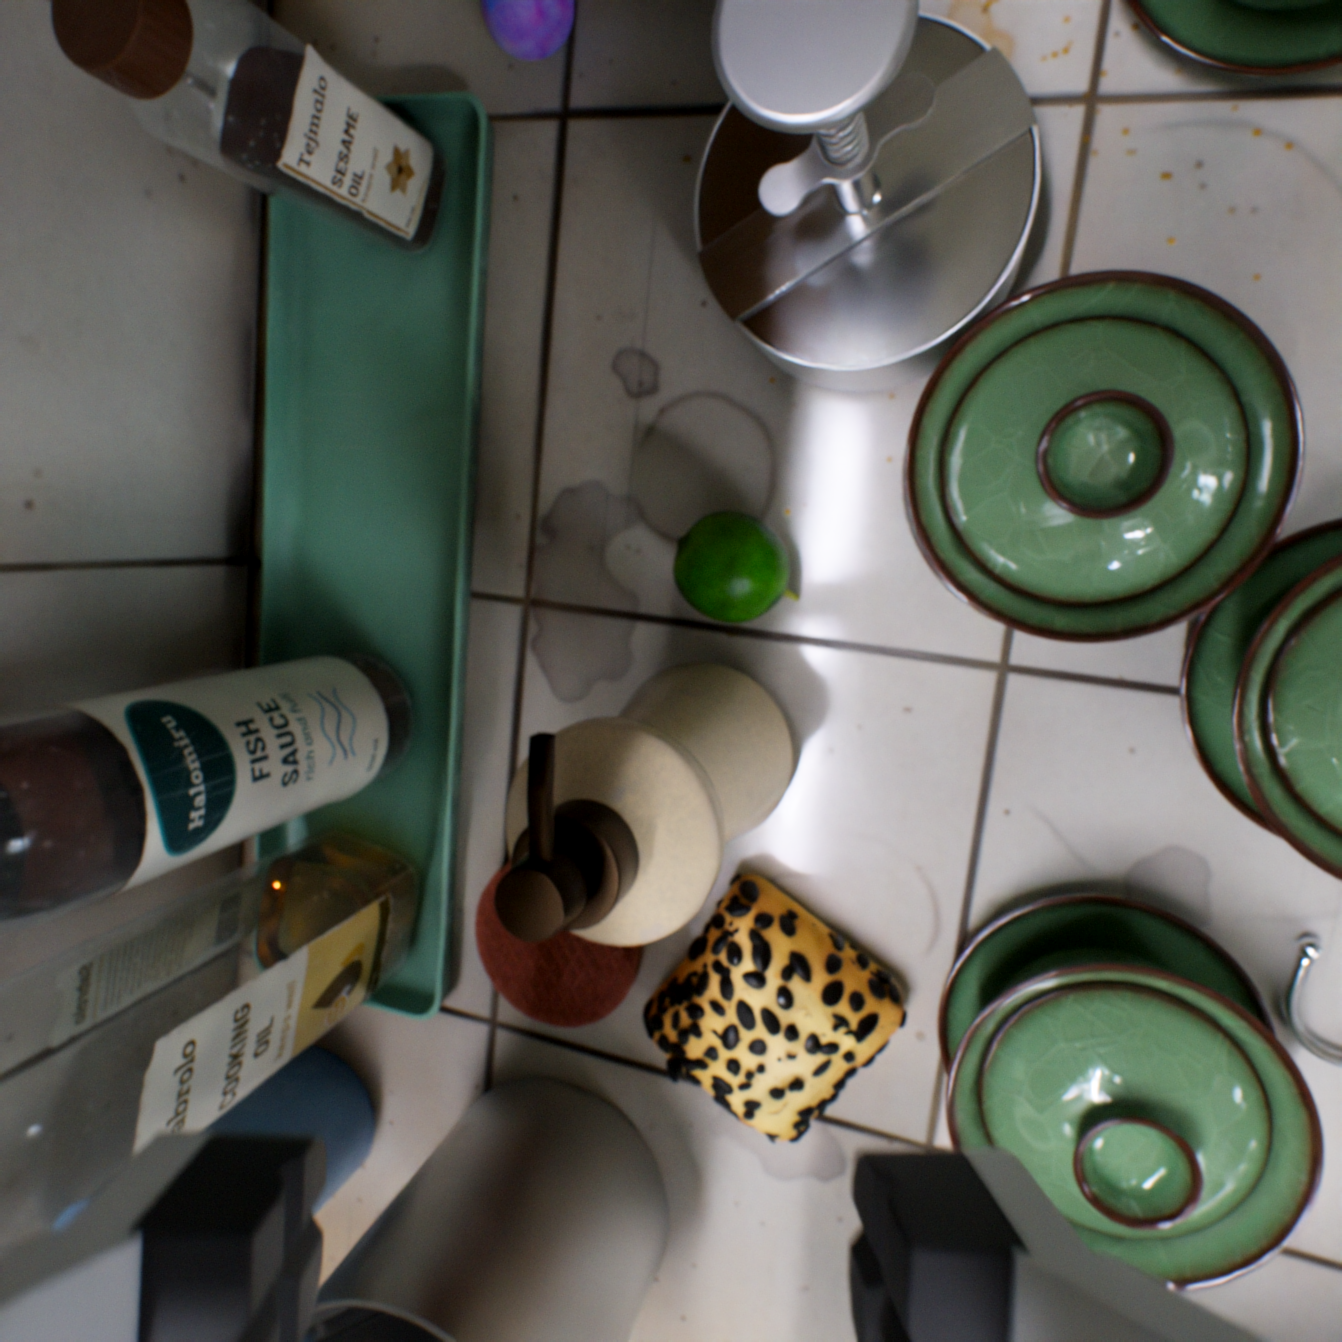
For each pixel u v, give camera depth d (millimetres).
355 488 418
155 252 374
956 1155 84
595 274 377
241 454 434
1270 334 308
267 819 335
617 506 385
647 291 371
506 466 398
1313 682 256
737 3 198
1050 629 274
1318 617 258
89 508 361
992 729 350
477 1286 310
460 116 379
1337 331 302
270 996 331
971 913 359
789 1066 337
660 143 363
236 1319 69
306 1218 81
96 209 347
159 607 400
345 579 425
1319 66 278
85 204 342
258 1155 80
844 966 351
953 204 287
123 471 374
